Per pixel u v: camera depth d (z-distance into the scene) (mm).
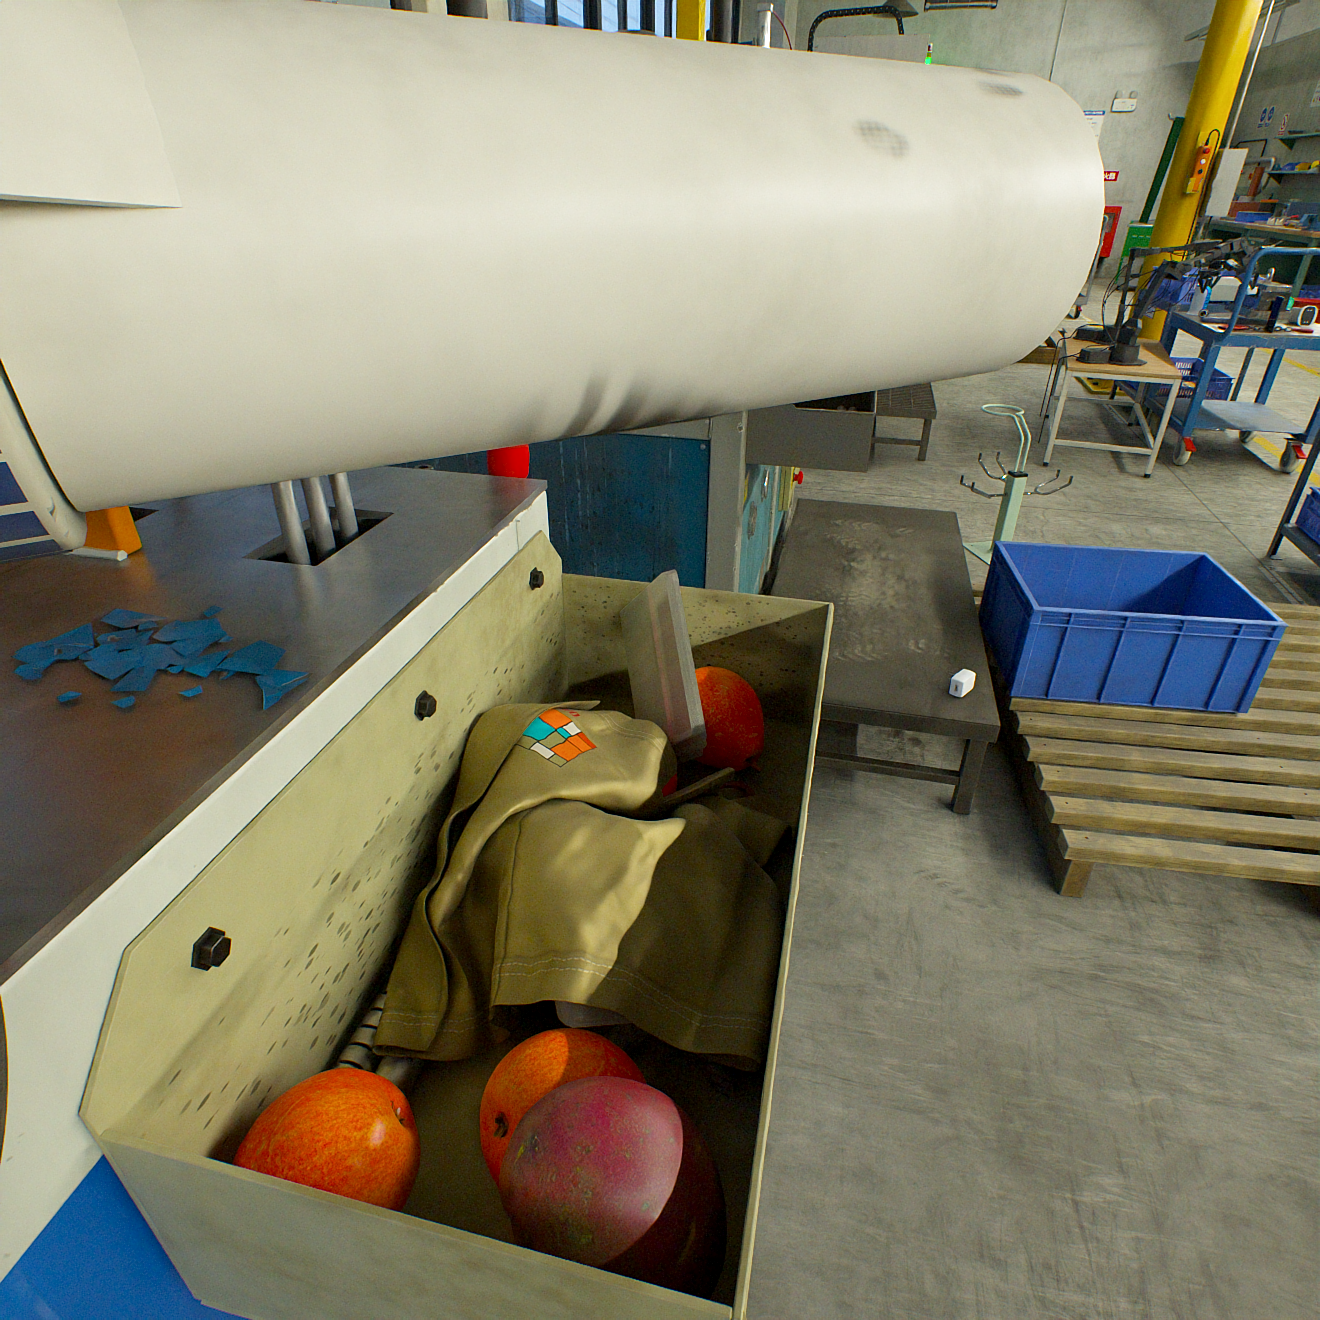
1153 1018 1344
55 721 336
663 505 1540
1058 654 1860
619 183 163
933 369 251
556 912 387
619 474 1529
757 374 208
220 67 131
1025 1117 1200
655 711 591
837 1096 1225
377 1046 400
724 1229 282
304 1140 309
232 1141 338
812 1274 1026
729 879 449
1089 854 1509
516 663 582
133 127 122
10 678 364
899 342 226
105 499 156
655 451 1490
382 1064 396
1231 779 1728
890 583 2197
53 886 258
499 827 438
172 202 126
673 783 547
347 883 399
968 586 2187
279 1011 358
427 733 462
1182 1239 1063
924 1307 997
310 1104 321
